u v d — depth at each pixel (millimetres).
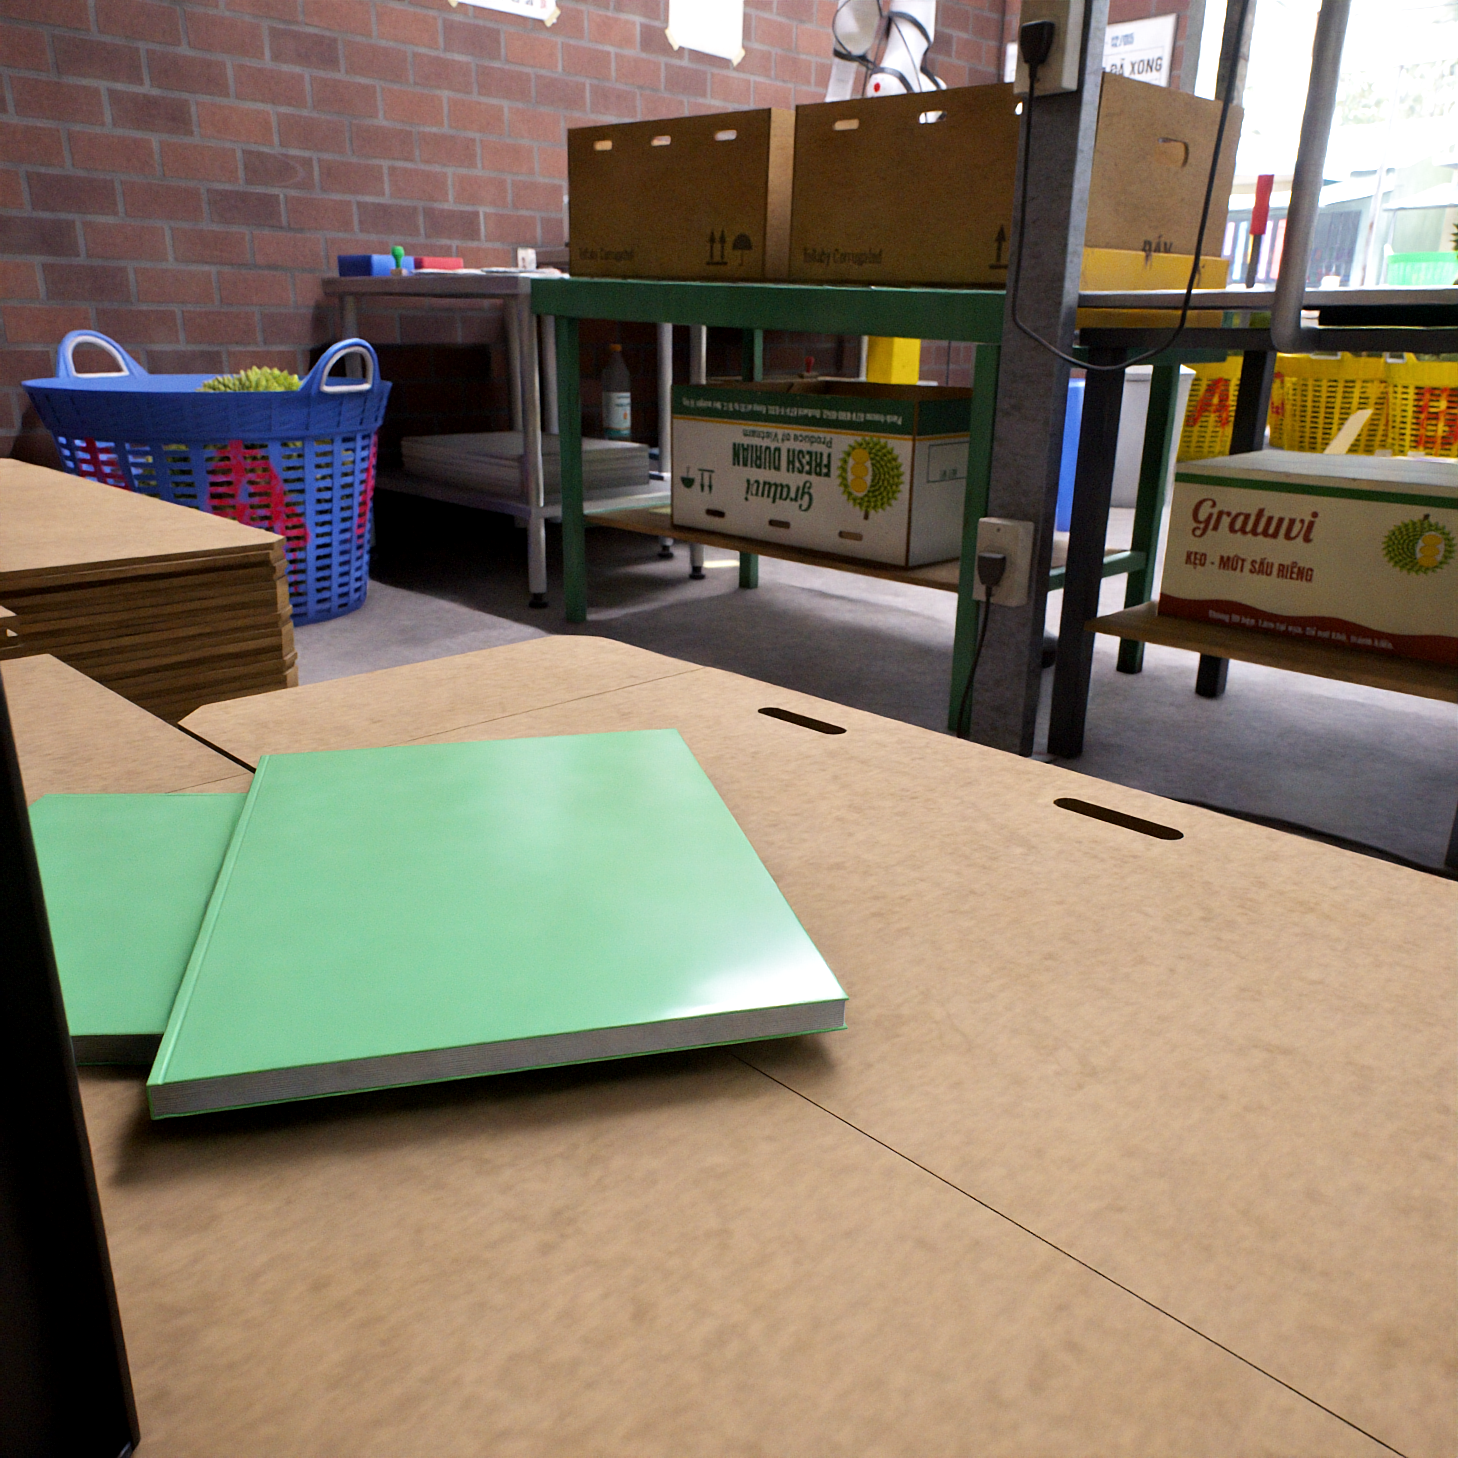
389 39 3099
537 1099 308
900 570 2034
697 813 438
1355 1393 227
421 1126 297
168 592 1011
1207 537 1727
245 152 2925
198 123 2841
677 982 326
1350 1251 262
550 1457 212
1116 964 376
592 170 2388
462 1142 291
